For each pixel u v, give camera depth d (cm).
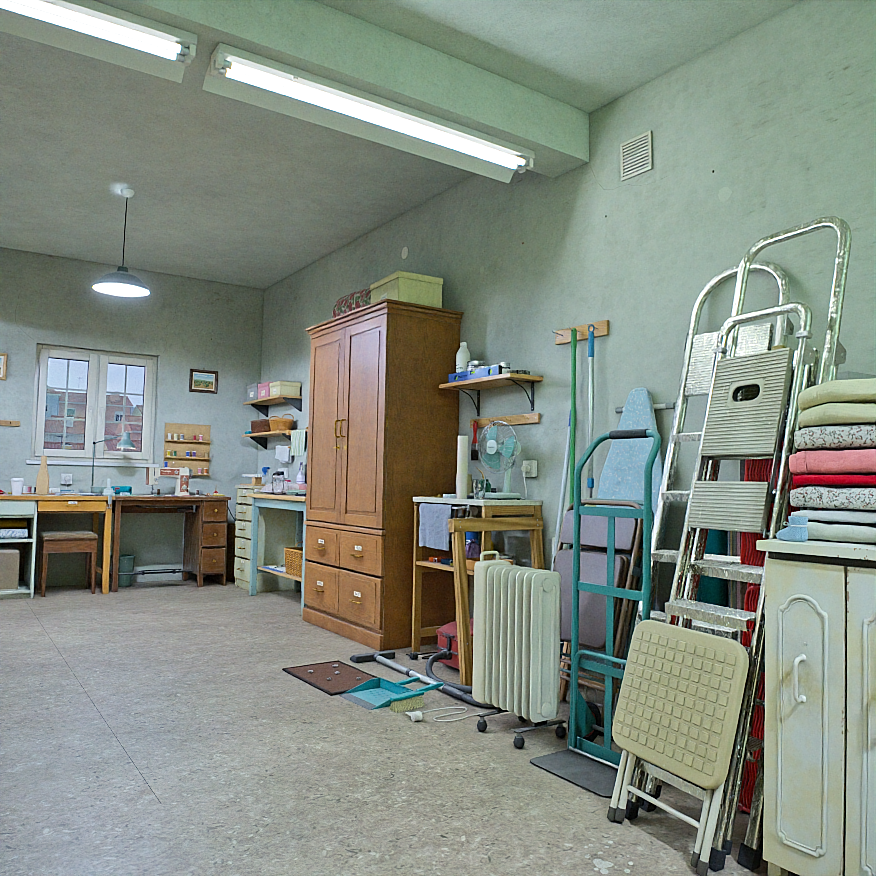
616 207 342.7
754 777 203.3
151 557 643.3
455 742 260.4
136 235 556.7
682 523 303.4
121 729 264.3
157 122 376.1
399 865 174.7
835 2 258.7
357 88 294.6
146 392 652.6
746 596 213.8
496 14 284.0
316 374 484.0
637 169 331.9
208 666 357.8
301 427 623.2
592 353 341.9
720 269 294.6
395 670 359.1
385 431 407.8
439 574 423.5
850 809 152.9
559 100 348.9
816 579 162.6
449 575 427.4
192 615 488.8
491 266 419.1
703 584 274.6
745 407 206.8
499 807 207.9
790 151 271.5
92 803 202.7
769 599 171.7
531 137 337.9
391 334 412.7
